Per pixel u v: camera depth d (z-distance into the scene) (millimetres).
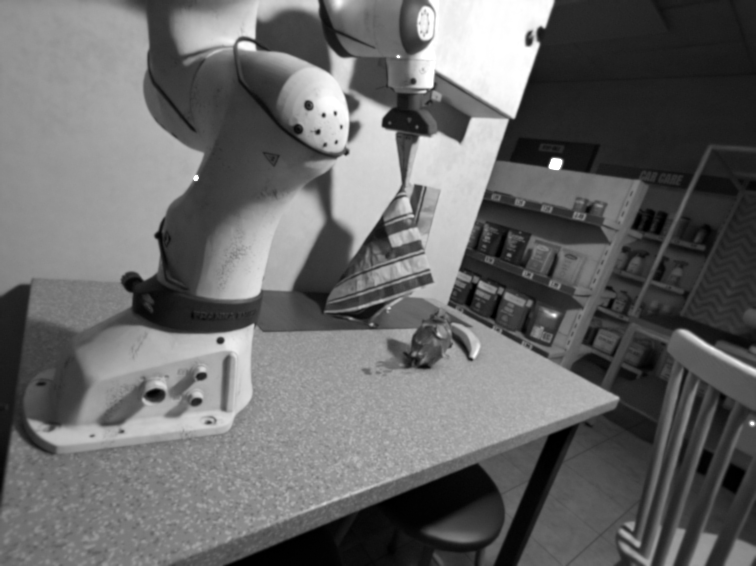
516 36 940
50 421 369
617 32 3197
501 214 2451
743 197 2803
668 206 3669
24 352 469
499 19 890
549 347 2069
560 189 2177
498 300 2329
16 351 695
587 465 1992
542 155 4643
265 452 417
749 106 3341
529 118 4861
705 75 3564
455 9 812
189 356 404
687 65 3478
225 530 322
